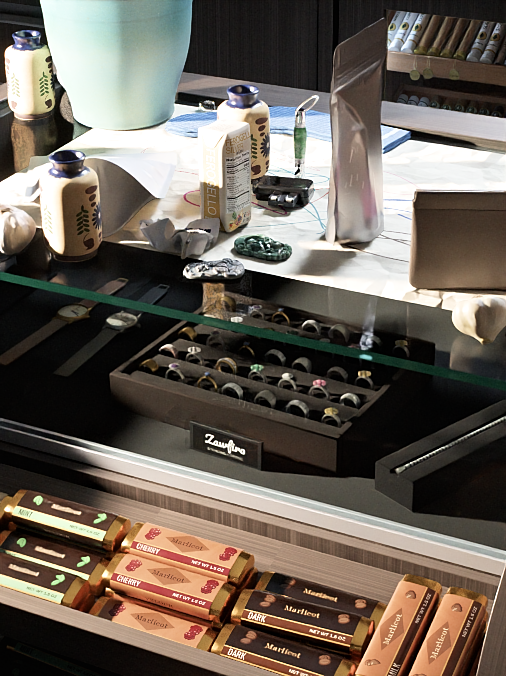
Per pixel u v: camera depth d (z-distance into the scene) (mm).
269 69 2904
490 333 1215
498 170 1575
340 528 1309
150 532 1301
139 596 1262
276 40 2870
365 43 1355
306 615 1212
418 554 1282
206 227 1423
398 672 1141
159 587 1255
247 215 1442
